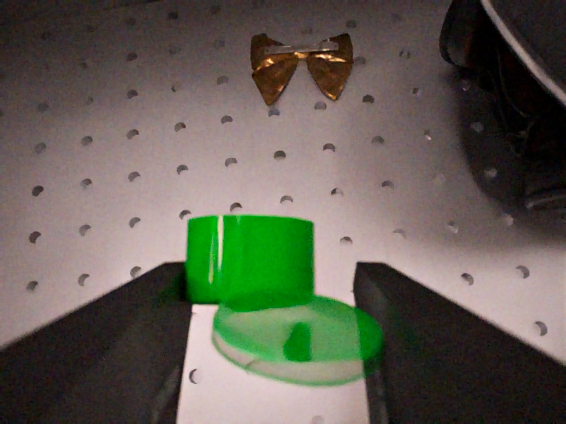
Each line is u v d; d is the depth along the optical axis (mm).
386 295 84
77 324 68
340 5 542
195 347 421
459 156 468
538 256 429
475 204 450
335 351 72
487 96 484
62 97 523
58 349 59
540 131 423
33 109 520
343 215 454
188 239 107
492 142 471
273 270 99
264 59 512
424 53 512
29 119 516
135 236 461
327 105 497
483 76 488
